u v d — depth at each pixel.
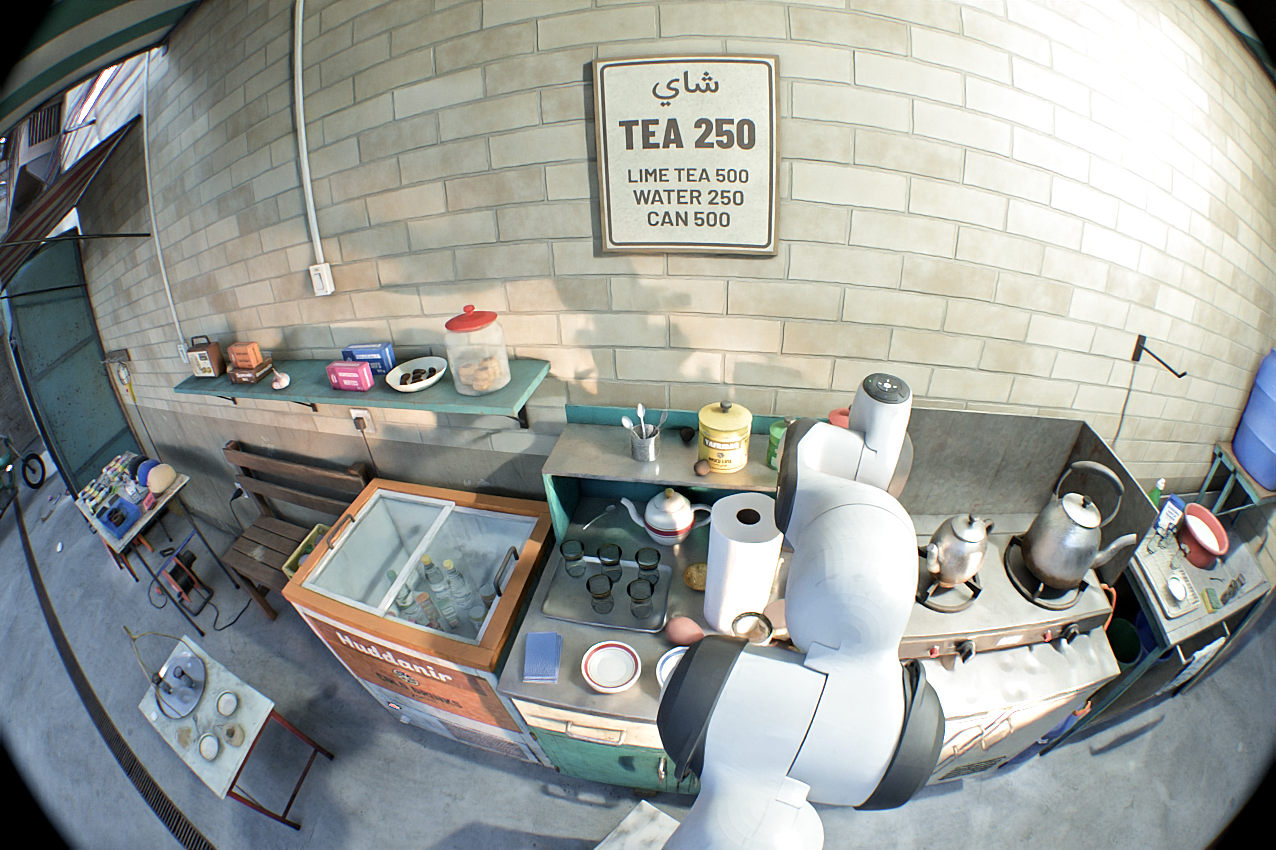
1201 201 0.479
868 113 0.717
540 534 1.174
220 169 0.943
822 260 0.896
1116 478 0.596
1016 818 0.796
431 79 0.796
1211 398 0.729
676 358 1.071
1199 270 0.580
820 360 1.011
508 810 1.130
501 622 0.936
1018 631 0.678
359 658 1.044
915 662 0.269
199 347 1.177
